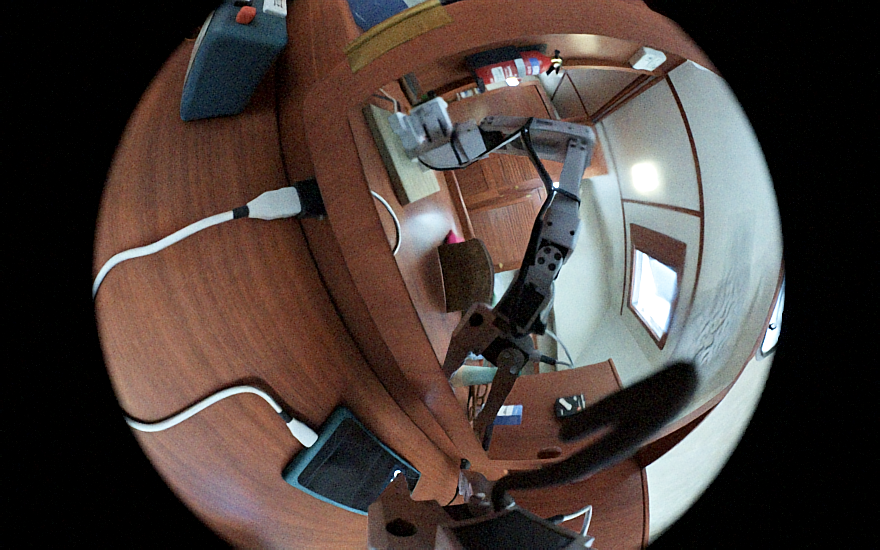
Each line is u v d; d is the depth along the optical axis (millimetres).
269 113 75
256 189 78
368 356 144
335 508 53
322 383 100
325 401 97
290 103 78
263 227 84
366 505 68
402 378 141
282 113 83
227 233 62
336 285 122
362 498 70
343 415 97
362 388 129
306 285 109
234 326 60
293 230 104
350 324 134
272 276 87
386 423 138
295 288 101
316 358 103
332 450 77
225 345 52
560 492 196
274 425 59
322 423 88
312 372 97
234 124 52
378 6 70
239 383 52
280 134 90
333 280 121
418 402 152
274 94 74
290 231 102
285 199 75
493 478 245
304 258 111
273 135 83
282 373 78
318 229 109
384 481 96
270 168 86
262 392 59
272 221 90
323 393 98
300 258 108
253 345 67
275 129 84
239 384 52
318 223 107
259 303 77
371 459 98
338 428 89
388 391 155
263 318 77
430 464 169
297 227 108
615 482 131
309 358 98
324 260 117
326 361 109
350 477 75
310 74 65
